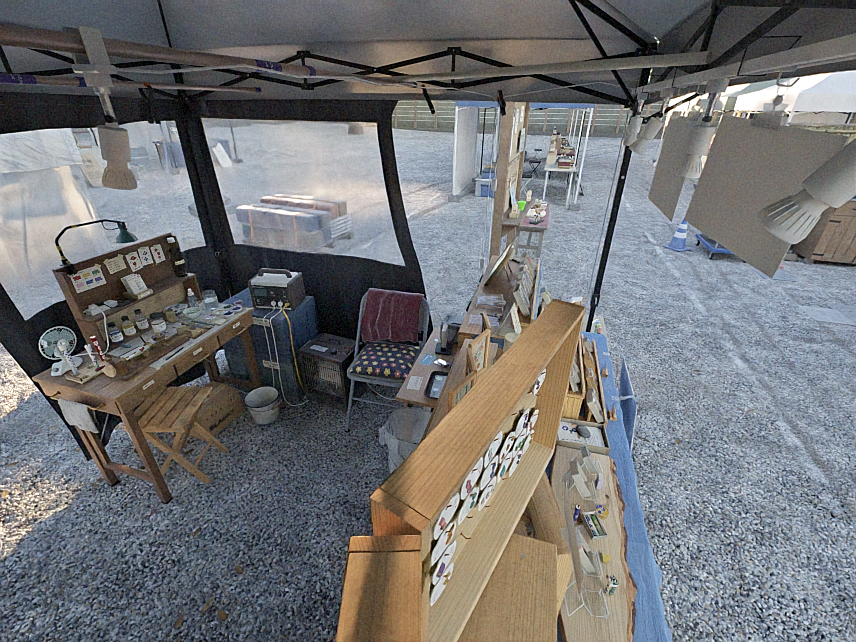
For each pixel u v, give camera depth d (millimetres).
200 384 2830
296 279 2434
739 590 1643
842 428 2487
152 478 1879
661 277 4697
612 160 14923
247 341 2363
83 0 1515
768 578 1690
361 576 270
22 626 1502
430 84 1930
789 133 531
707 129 790
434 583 500
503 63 1765
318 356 2416
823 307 4029
